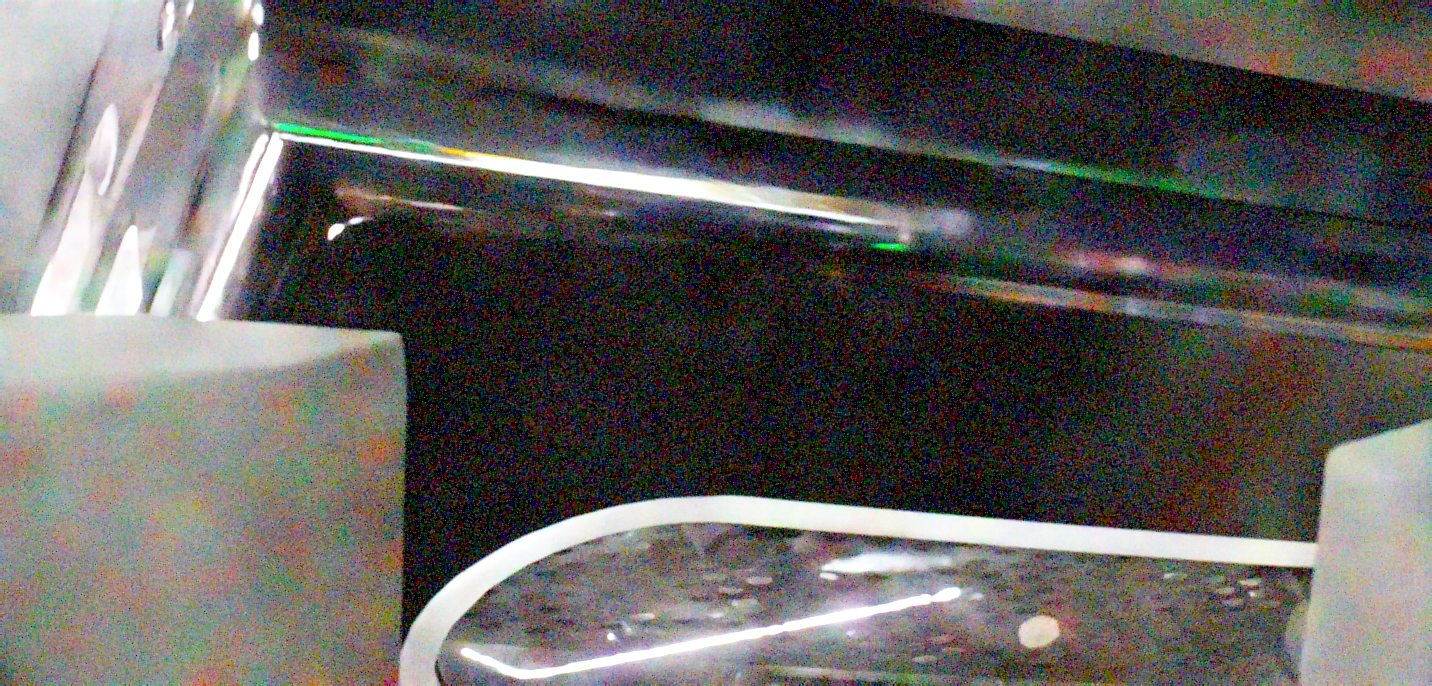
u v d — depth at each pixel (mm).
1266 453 149
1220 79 151
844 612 177
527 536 142
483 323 130
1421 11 165
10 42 155
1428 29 164
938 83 141
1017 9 149
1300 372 145
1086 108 144
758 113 134
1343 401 147
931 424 142
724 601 173
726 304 132
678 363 135
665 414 137
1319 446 150
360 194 123
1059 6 150
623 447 138
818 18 141
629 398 136
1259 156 147
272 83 123
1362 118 154
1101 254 136
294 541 86
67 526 75
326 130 122
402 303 128
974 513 148
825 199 131
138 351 87
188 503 81
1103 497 149
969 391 140
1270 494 152
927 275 133
